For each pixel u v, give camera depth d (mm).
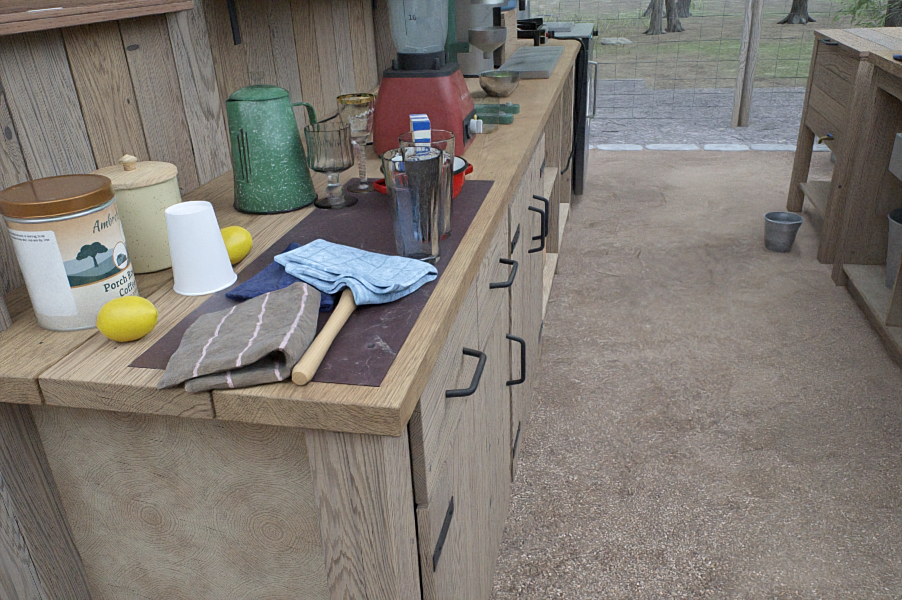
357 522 833
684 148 5106
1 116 1006
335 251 999
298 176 1299
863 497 1891
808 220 3735
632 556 1736
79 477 1004
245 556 1003
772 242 3373
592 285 3129
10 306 983
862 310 2818
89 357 845
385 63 2508
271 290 933
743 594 1626
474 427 1231
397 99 1549
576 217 3927
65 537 1044
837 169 3064
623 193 4271
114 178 1023
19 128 1037
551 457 2083
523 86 2398
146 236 1043
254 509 960
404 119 1555
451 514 1053
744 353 2564
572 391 2388
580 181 3966
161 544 1029
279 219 1267
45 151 1085
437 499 972
